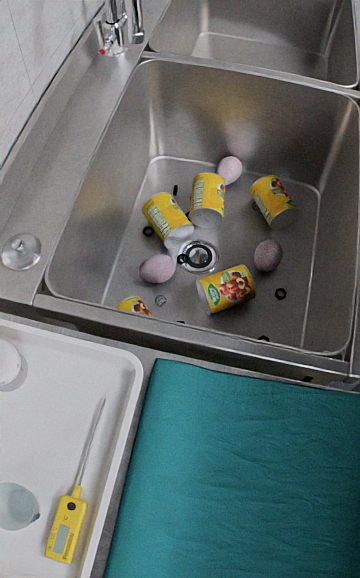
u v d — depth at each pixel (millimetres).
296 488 574
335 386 1539
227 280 966
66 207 768
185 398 618
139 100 992
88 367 653
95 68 920
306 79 902
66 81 838
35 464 596
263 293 1036
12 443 608
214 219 1076
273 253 1012
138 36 649
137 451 593
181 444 595
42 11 704
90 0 876
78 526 547
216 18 1379
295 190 1152
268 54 1388
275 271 1058
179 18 1155
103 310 692
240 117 1024
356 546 533
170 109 1053
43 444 608
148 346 825
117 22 895
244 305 1025
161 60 930
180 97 1013
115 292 1042
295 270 1059
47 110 797
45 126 808
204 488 578
